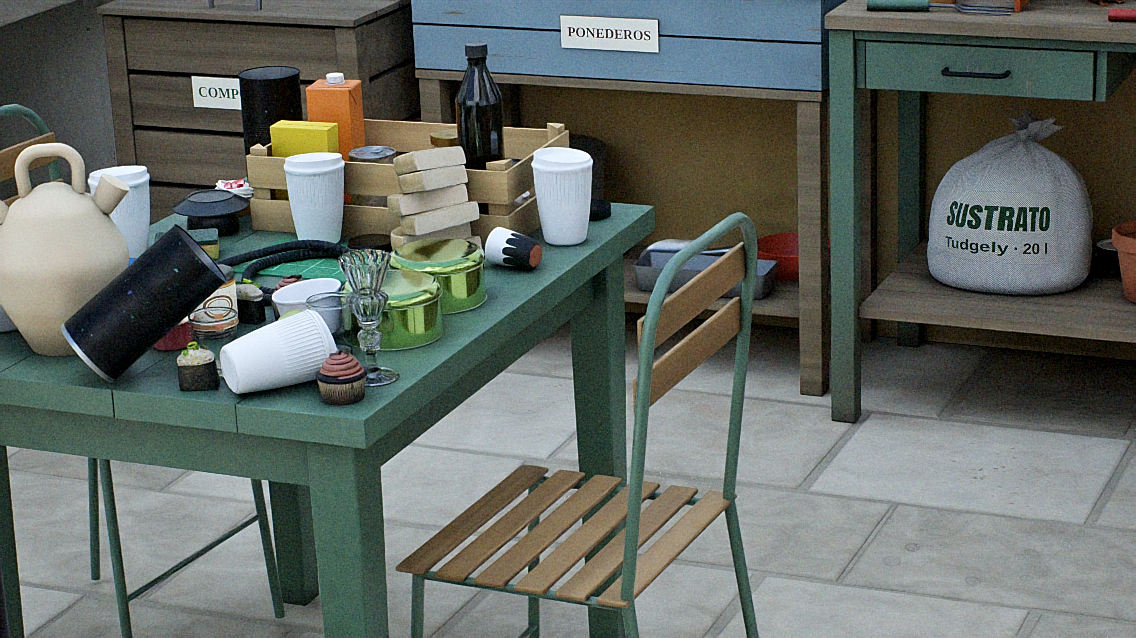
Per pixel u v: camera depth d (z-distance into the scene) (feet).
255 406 10.298
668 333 10.443
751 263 11.174
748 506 15.374
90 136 19.704
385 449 10.770
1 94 19.922
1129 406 16.758
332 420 10.160
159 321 10.502
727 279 11.010
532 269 11.965
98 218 10.894
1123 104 17.097
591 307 12.866
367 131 13.340
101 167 19.754
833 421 16.711
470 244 11.542
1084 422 16.507
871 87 15.885
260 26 17.434
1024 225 16.367
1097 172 17.320
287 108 13.253
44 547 15.205
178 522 15.492
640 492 10.420
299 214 12.355
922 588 14.153
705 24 16.632
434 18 17.425
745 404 17.087
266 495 15.858
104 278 10.864
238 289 11.314
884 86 15.848
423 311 10.909
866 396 17.138
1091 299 16.427
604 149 18.068
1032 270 16.437
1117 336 15.827
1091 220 16.566
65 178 19.927
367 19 17.234
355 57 17.185
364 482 10.439
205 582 14.612
